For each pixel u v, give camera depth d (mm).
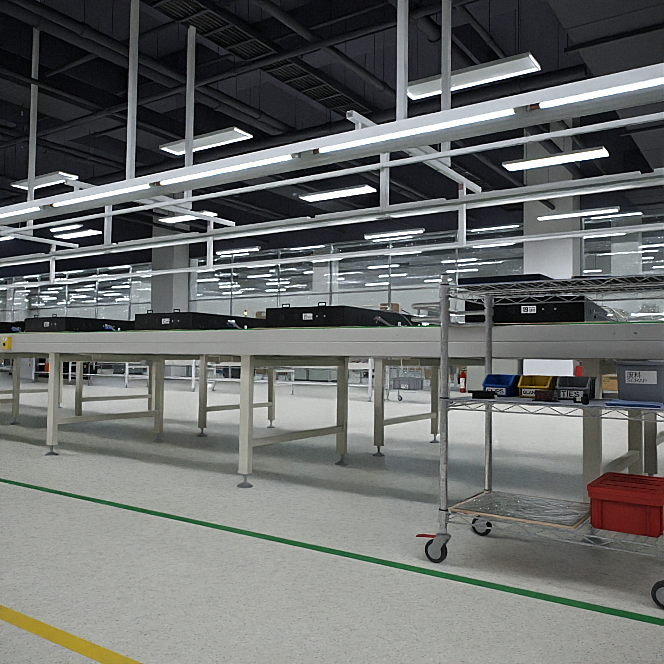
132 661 1402
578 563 2126
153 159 14692
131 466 3863
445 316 2121
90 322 4356
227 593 1814
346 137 3409
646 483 1977
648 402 1925
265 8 5236
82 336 4037
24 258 5711
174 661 1406
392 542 2340
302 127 13148
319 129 7897
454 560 2140
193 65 5897
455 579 1954
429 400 10459
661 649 1497
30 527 2475
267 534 2423
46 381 15697
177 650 1458
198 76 9846
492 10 7536
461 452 4638
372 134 3311
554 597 1817
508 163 8156
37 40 7335
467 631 1582
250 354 3261
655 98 2686
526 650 1483
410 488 3321
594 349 2345
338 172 3871
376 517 2705
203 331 3452
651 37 5301
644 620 1663
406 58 3931
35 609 1681
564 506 2177
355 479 3547
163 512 2741
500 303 2458
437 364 2984
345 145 3508
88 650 1451
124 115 7715
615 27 5151
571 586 1908
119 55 6887
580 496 3182
